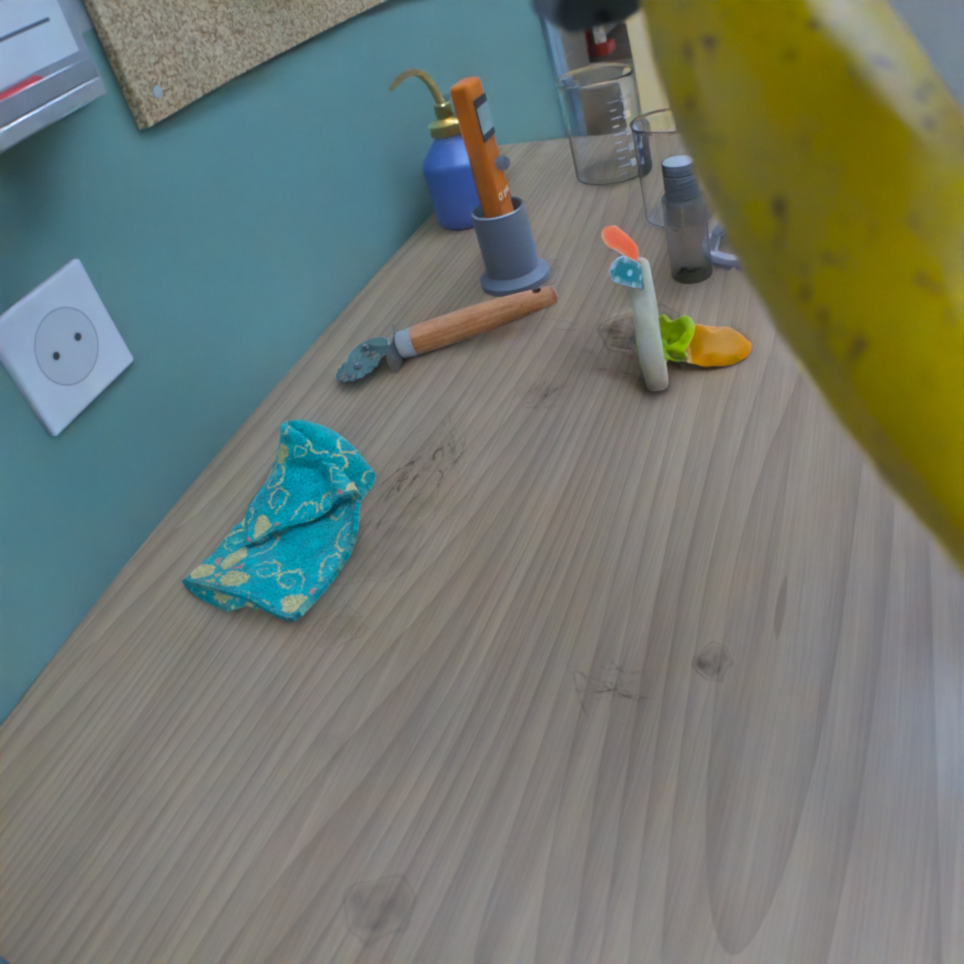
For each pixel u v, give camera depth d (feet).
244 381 2.060
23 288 1.434
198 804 1.179
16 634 1.463
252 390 2.091
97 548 1.653
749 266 0.278
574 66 14.411
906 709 1.000
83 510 1.614
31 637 1.497
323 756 1.201
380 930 0.956
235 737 1.269
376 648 1.349
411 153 2.726
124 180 1.635
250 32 1.882
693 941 0.852
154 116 1.642
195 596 1.571
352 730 1.228
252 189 2.019
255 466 1.879
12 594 1.454
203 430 1.936
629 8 0.394
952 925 0.767
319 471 1.667
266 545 1.592
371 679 1.299
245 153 1.979
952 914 0.777
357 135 2.424
